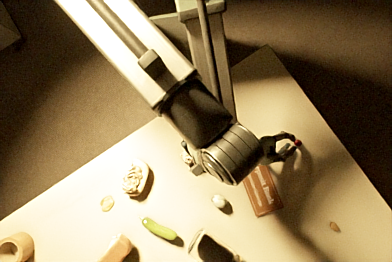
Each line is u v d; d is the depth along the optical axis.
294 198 0.704
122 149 0.767
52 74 1.624
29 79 1.637
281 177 0.713
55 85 1.614
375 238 0.674
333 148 0.707
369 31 1.452
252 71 0.750
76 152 1.557
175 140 0.753
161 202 0.740
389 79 1.416
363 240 0.677
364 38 1.451
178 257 0.720
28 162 1.582
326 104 1.437
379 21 1.452
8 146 1.606
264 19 1.520
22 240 0.735
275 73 0.743
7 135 1.614
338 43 1.463
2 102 1.640
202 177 0.735
